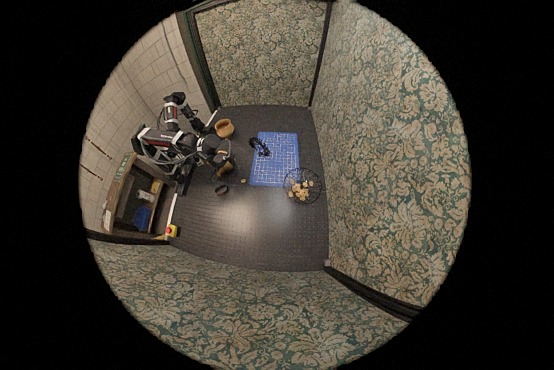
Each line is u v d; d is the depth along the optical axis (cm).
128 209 83.5
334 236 47.4
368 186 29.5
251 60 61.0
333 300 19.7
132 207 91.2
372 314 9.3
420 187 12.0
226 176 67.6
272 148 76.2
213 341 5.6
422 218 10.6
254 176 67.3
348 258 33.0
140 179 108.0
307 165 71.1
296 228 55.4
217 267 40.6
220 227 55.0
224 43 44.6
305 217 57.8
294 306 19.4
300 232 54.5
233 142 79.8
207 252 48.8
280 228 55.5
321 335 8.4
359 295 18.2
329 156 61.1
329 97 55.1
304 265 47.3
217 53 51.4
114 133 51.2
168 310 7.9
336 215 48.9
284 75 73.2
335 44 32.1
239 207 59.8
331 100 53.2
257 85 82.8
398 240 15.4
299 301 21.6
